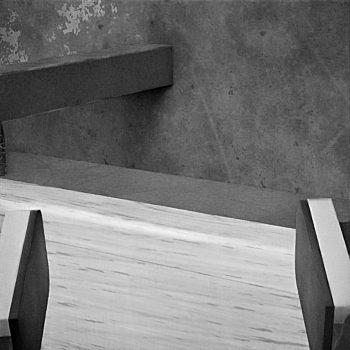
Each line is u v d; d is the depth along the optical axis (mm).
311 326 180
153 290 377
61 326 411
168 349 378
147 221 377
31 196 418
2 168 542
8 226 185
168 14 1263
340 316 162
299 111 1178
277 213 456
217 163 1266
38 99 1057
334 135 1157
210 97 1251
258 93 1207
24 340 168
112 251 385
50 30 1390
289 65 1173
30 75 1041
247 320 353
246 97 1219
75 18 1358
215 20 1222
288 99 1184
